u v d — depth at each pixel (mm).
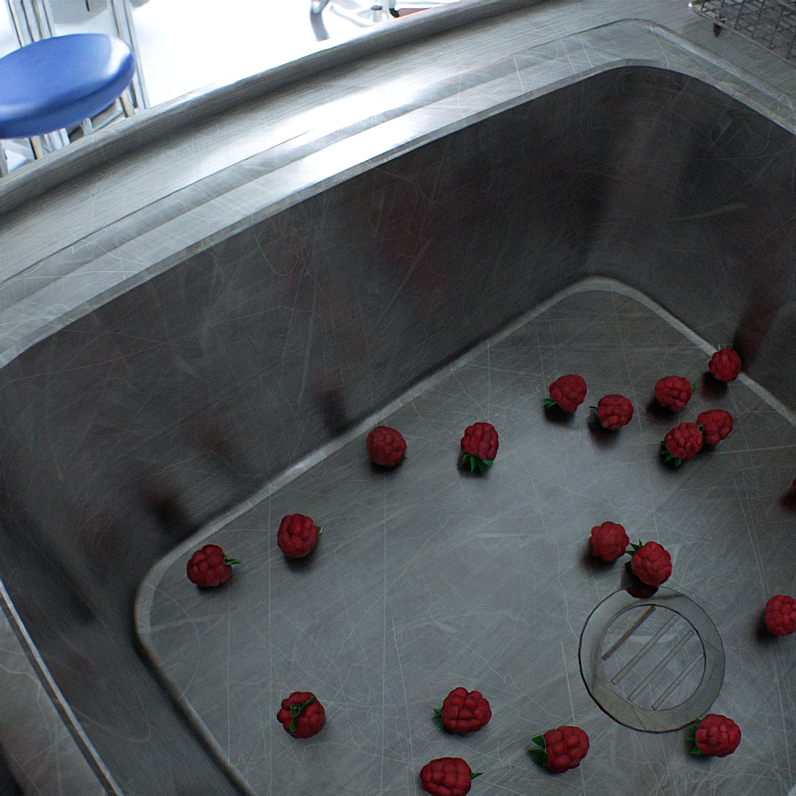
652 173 439
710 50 397
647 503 406
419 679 344
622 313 495
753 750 320
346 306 357
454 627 361
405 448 409
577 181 430
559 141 390
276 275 311
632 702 337
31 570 239
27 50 1167
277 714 317
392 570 379
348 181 304
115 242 272
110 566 334
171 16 2349
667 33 407
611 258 496
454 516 399
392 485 409
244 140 319
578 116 387
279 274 312
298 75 351
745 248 418
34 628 193
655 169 436
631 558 385
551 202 425
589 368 464
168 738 258
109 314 262
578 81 366
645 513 402
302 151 308
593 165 430
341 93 346
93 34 1195
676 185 435
